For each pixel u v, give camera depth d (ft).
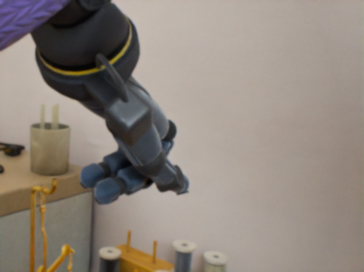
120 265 2.457
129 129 0.825
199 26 2.289
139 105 0.830
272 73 2.087
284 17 2.024
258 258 2.240
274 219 2.165
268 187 2.164
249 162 2.209
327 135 1.970
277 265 2.183
